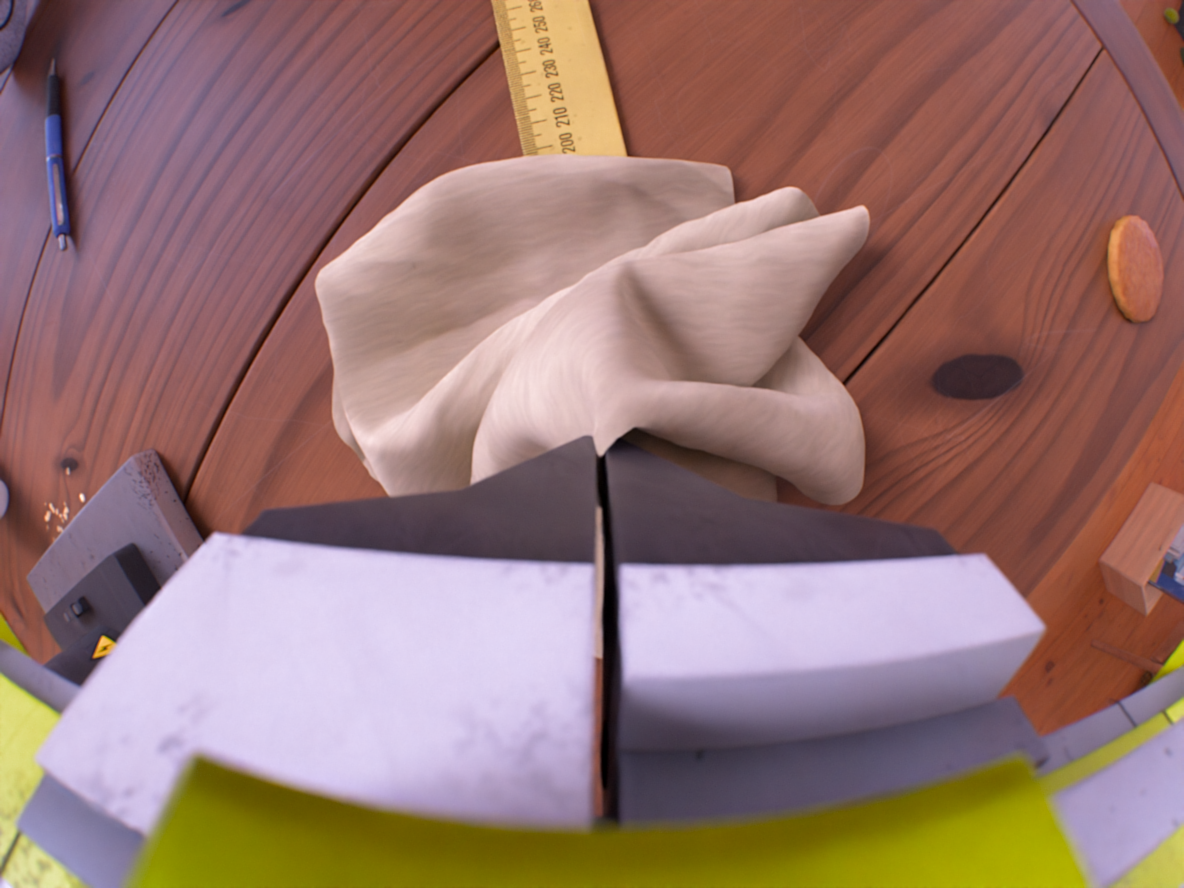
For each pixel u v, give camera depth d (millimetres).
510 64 136
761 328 146
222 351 163
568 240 150
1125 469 968
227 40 127
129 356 162
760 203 141
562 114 141
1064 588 1065
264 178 146
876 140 144
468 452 156
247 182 146
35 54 107
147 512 163
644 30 135
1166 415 923
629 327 109
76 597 161
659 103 143
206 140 140
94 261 149
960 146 142
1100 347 161
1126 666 1198
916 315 160
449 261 142
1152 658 879
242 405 169
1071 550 1031
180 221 148
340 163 146
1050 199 144
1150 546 886
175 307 158
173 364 164
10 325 154
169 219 147
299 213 150
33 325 155
